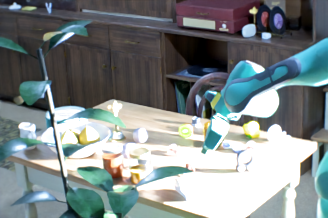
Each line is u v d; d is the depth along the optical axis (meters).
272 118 4.041
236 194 2.248
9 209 3.833
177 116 2.955
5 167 4.370
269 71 1.929
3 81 5.488
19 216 3.751
